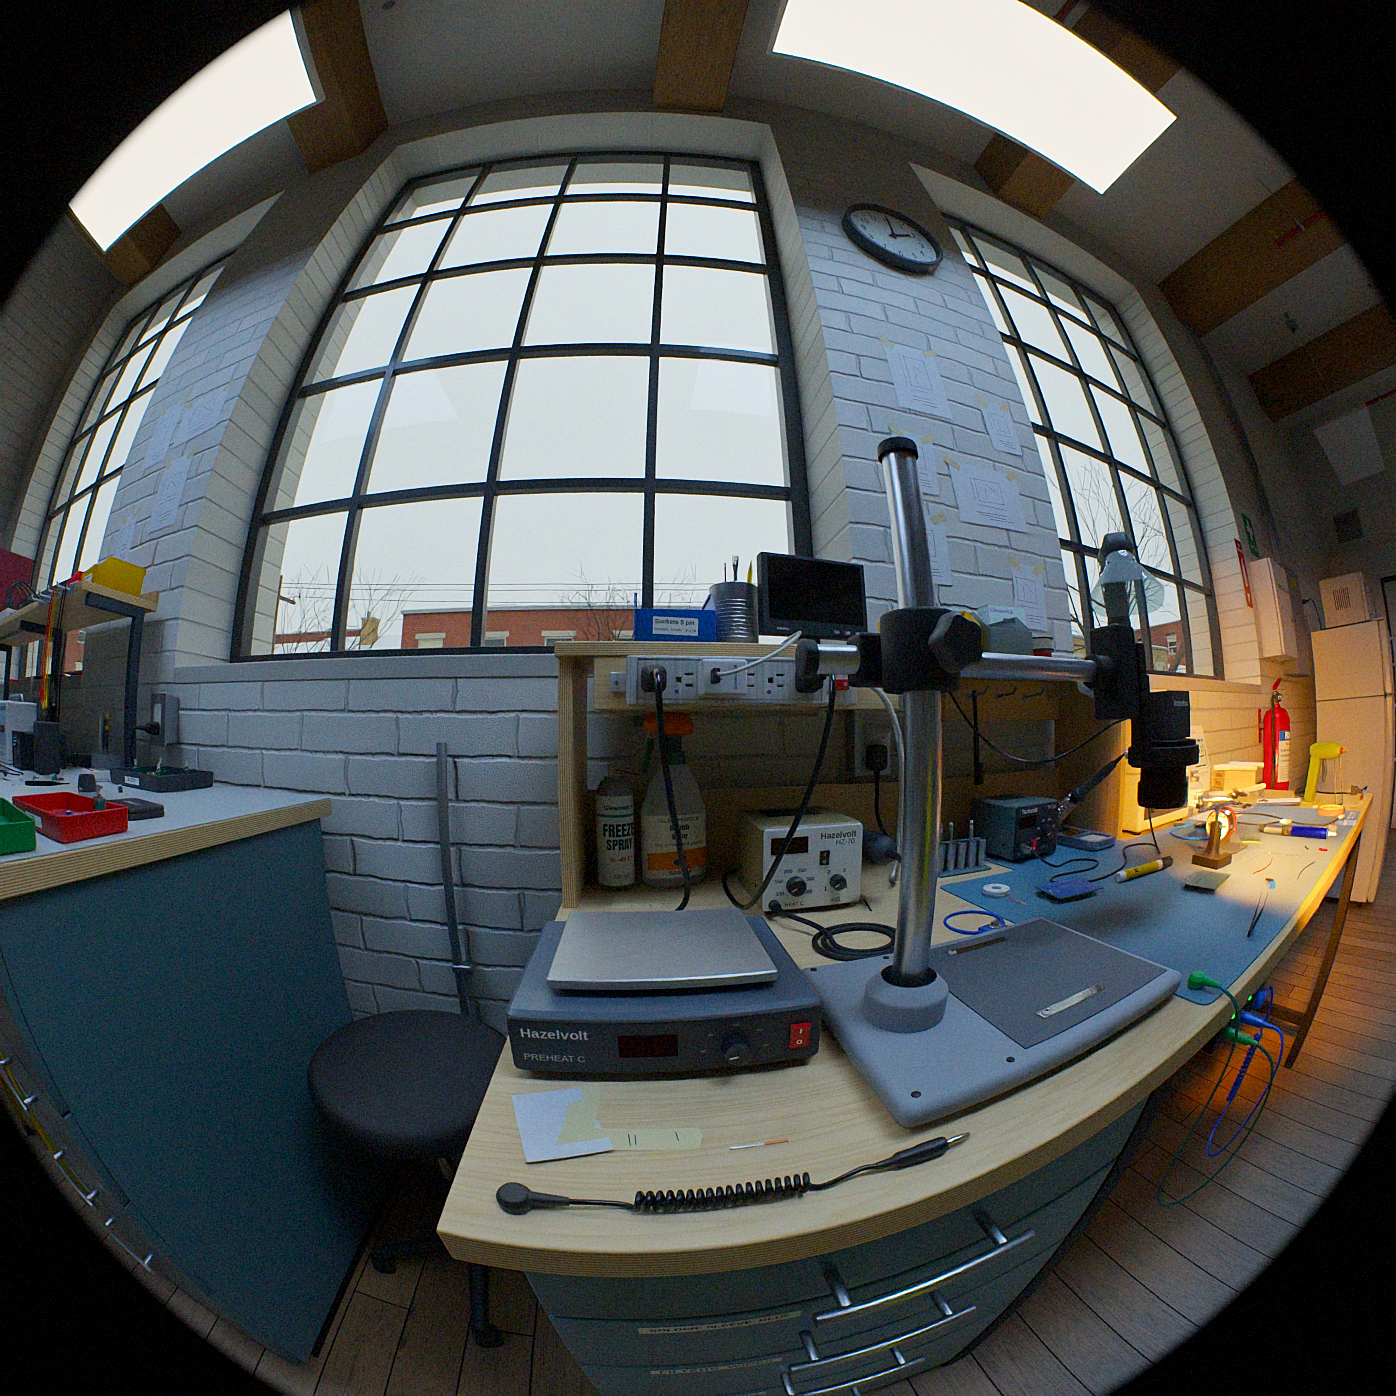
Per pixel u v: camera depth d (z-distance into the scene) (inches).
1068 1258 11.72
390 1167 23.62
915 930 11.08
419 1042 21.61
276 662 29.41
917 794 11.35
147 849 11.52
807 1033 10.56
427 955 29.89
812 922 19.80
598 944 13.32
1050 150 21.22
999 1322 6.76
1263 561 42.68
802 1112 8.75
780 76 34.03
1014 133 21.23
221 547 32.82
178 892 13.29
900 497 11.75
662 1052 10.17
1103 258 48.31
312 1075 15.72
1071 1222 7.11
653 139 42.93
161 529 27.63
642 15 19.83
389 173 35.07
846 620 29.54
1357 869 26.60
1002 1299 6.68
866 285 37.63
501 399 41.16
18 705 13.31
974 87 16.40
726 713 33.40
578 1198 6.02
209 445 28.68
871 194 39.64
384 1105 15.50
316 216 30.47
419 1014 24.58
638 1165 7.13
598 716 32.39
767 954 12.68
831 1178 6.49
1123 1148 7.64
